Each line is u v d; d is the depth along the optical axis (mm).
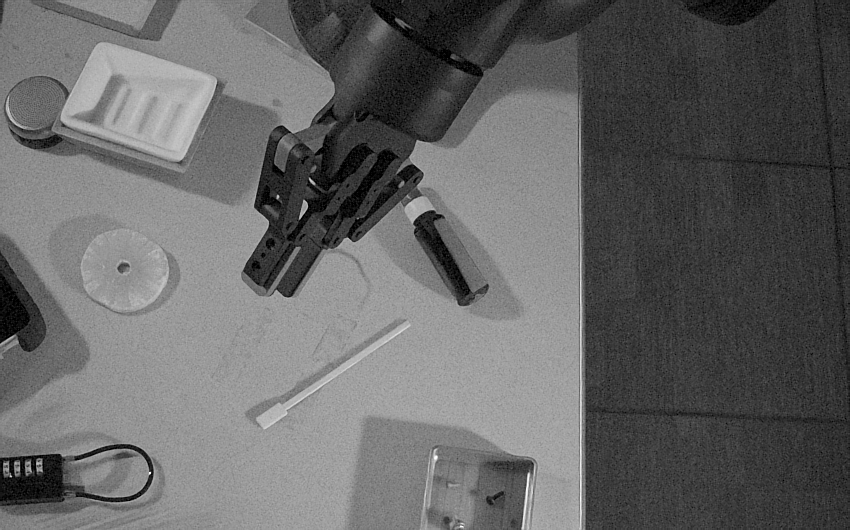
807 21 2423
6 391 1254
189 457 1239
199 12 1417
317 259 915
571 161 1371
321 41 1374
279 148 840
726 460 2109
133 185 1339
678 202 2273
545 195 1355
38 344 1257
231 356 1277
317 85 1390
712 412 2137
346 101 851
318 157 868
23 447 1234
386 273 1316
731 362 2170
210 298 1298
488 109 1389
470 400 1272
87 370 1265
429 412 1266
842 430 2135
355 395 1269
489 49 844
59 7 1400
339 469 1242
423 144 1370
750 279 2226
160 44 1401
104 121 1335
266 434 1251
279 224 864
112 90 1351
